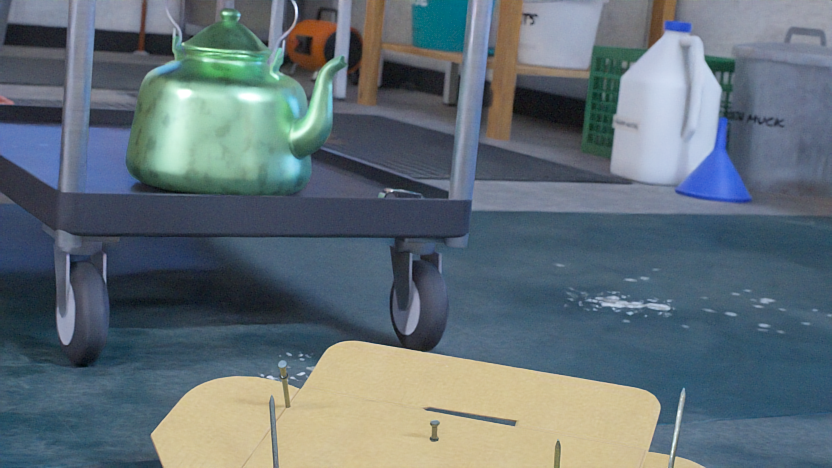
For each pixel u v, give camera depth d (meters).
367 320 1.743
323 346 1.601
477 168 3.259
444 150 3.575
